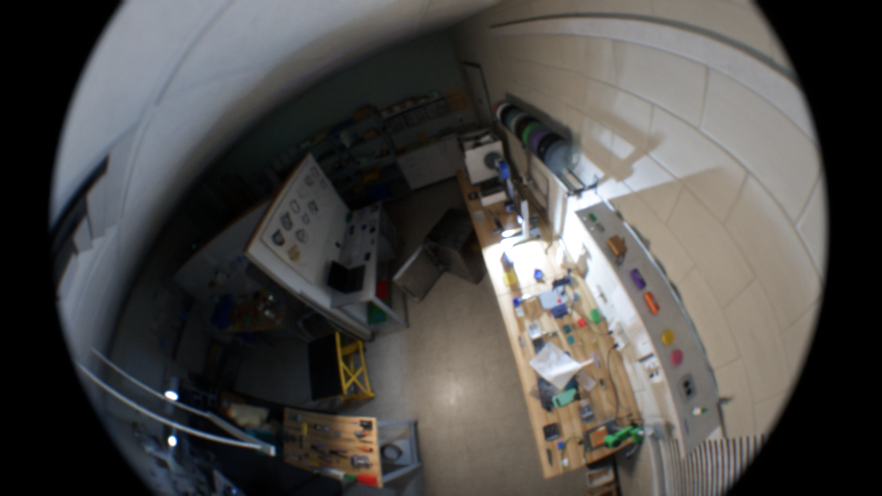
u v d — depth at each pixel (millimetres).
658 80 372
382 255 3033
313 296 1864
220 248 2152
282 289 2474
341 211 2891
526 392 1121
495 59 1663
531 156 1891
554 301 1463
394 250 3034
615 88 595
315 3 262
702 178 345
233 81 377
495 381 1895
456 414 1761
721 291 297
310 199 2229
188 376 2439
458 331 2403
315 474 1358
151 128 157
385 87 3341
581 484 814
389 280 3219
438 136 3934
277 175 4089
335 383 1706
